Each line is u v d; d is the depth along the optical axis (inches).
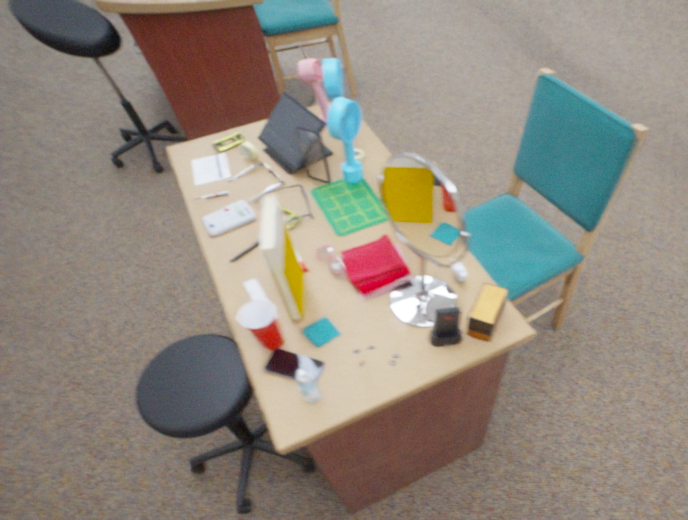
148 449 67.78
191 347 50.83
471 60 130.94
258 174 55.35
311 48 135.57
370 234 49.63
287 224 50.52
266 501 63.56
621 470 65.59
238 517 62.43
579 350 76.75
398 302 43.94
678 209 95.74
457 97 119.94
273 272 37.83
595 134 52.34
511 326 42.82
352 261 46.01
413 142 109.05
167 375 48.90
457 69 128.11
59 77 122.07
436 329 40.06
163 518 62.38
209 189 53.92
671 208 95.91
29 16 87.42
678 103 117.78
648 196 98.01
